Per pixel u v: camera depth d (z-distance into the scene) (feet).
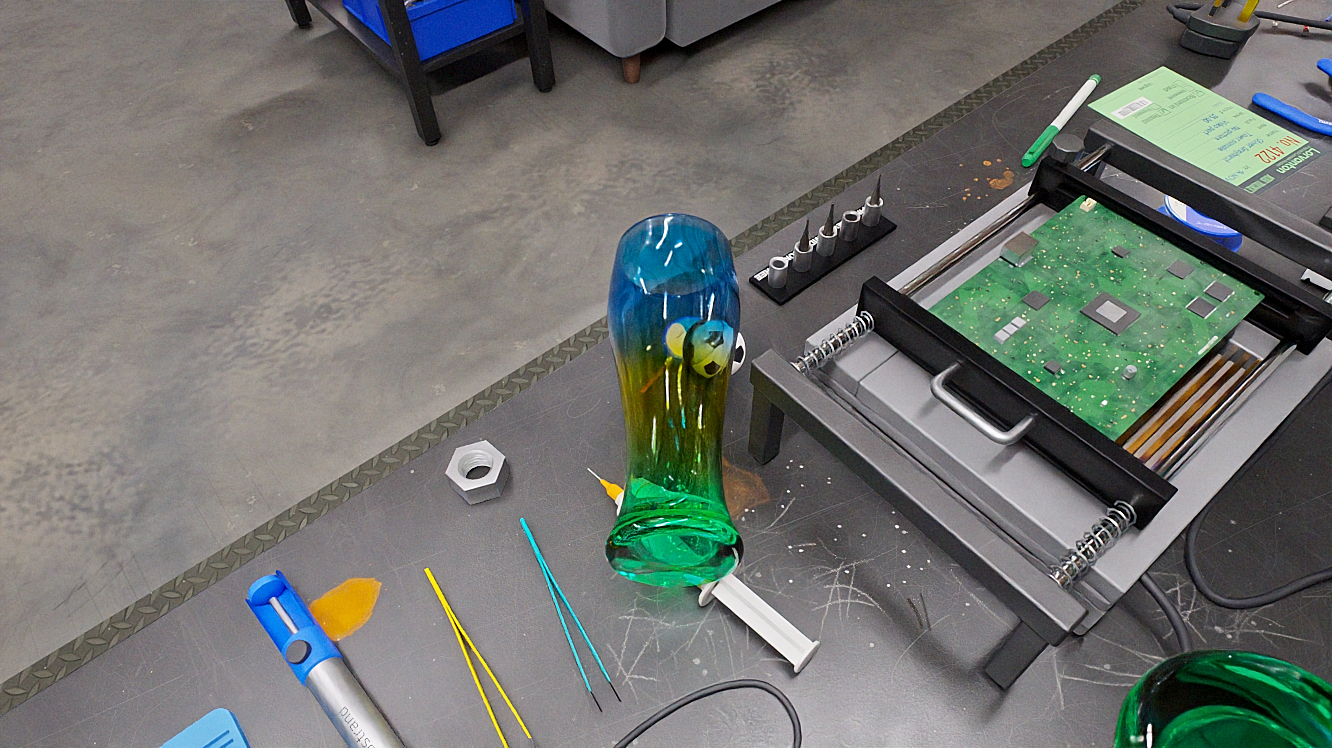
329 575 1.492
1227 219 1.662
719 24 6.619
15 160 6.305
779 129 6.309
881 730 1.306
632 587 1.464
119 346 5.116
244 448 4.625
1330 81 2.348
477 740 1.312
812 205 5.761
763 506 1.557
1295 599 1.421
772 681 1.357
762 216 5.707
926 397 1.459
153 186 6.071
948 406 1.333
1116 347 1.382
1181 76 2.378
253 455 4.595
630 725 1.320
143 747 1.318
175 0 7.764
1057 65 2.431
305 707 1.350
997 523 1.383
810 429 1.371
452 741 1.312
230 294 5.369
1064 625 1.119
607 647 1.399
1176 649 1.373
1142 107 2.292
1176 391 1.494
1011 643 1.240
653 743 1.303
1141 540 1.281
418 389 4.851
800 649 1.338
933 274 1.551
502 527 1.543
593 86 6.724
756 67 6.836
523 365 4.941
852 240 1.976
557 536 1.529
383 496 1.590
